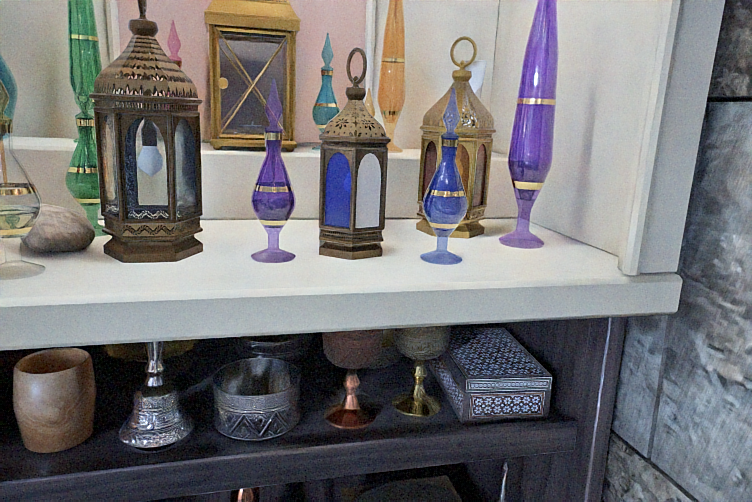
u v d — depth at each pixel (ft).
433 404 2.439
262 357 2.564
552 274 1.824
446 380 2.546
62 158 2.205
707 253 1.875
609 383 2.198
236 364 2.381
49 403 1.974
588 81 2.235
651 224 1.842
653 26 1.903
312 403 2.446
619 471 2.311
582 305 1.802
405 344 2.319
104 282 1.552
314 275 1.698
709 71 1.764
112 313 1.461
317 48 2.745
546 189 2.531
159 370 2.099
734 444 1.796
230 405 2.129
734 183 1.771
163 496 1.968
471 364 2.420
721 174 1.817
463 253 2.038
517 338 2.802
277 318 1.570
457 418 2.381
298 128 2.808
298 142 2.843
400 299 1.646
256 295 1.544
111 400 2.407
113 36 2.507
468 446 2.227
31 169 2.189
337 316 1.611
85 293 1.462
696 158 1.927
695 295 1.924
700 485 1.933
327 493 3.351
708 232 1.870
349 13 2.744
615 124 2.086
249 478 2.031
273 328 1.574
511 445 2.276
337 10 2.728
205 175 2.344
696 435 1.937
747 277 1.733
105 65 2.565
